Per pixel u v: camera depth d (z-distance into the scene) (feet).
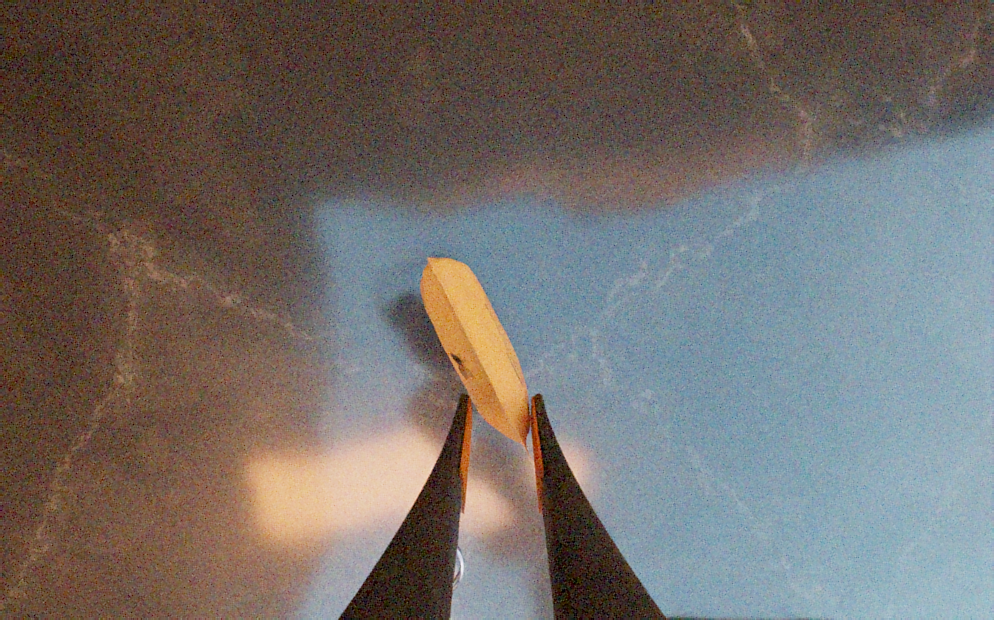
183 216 0.944
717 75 1.045
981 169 1.156
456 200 1.007
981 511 1.282
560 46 0.996
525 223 1.032
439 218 1.007
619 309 1.083
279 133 0.948
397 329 1.024
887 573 1.268
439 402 1.056
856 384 1.185
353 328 1.012
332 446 1.037
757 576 1.217
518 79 0.993
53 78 0.887
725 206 1.085
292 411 1.017
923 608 1.297
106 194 0.922
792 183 1.098
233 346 0.986
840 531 1.232
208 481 1.013
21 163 0.897
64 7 0.875
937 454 1.241
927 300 1.182
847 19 1.067
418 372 1.042
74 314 0.940
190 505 1.014
